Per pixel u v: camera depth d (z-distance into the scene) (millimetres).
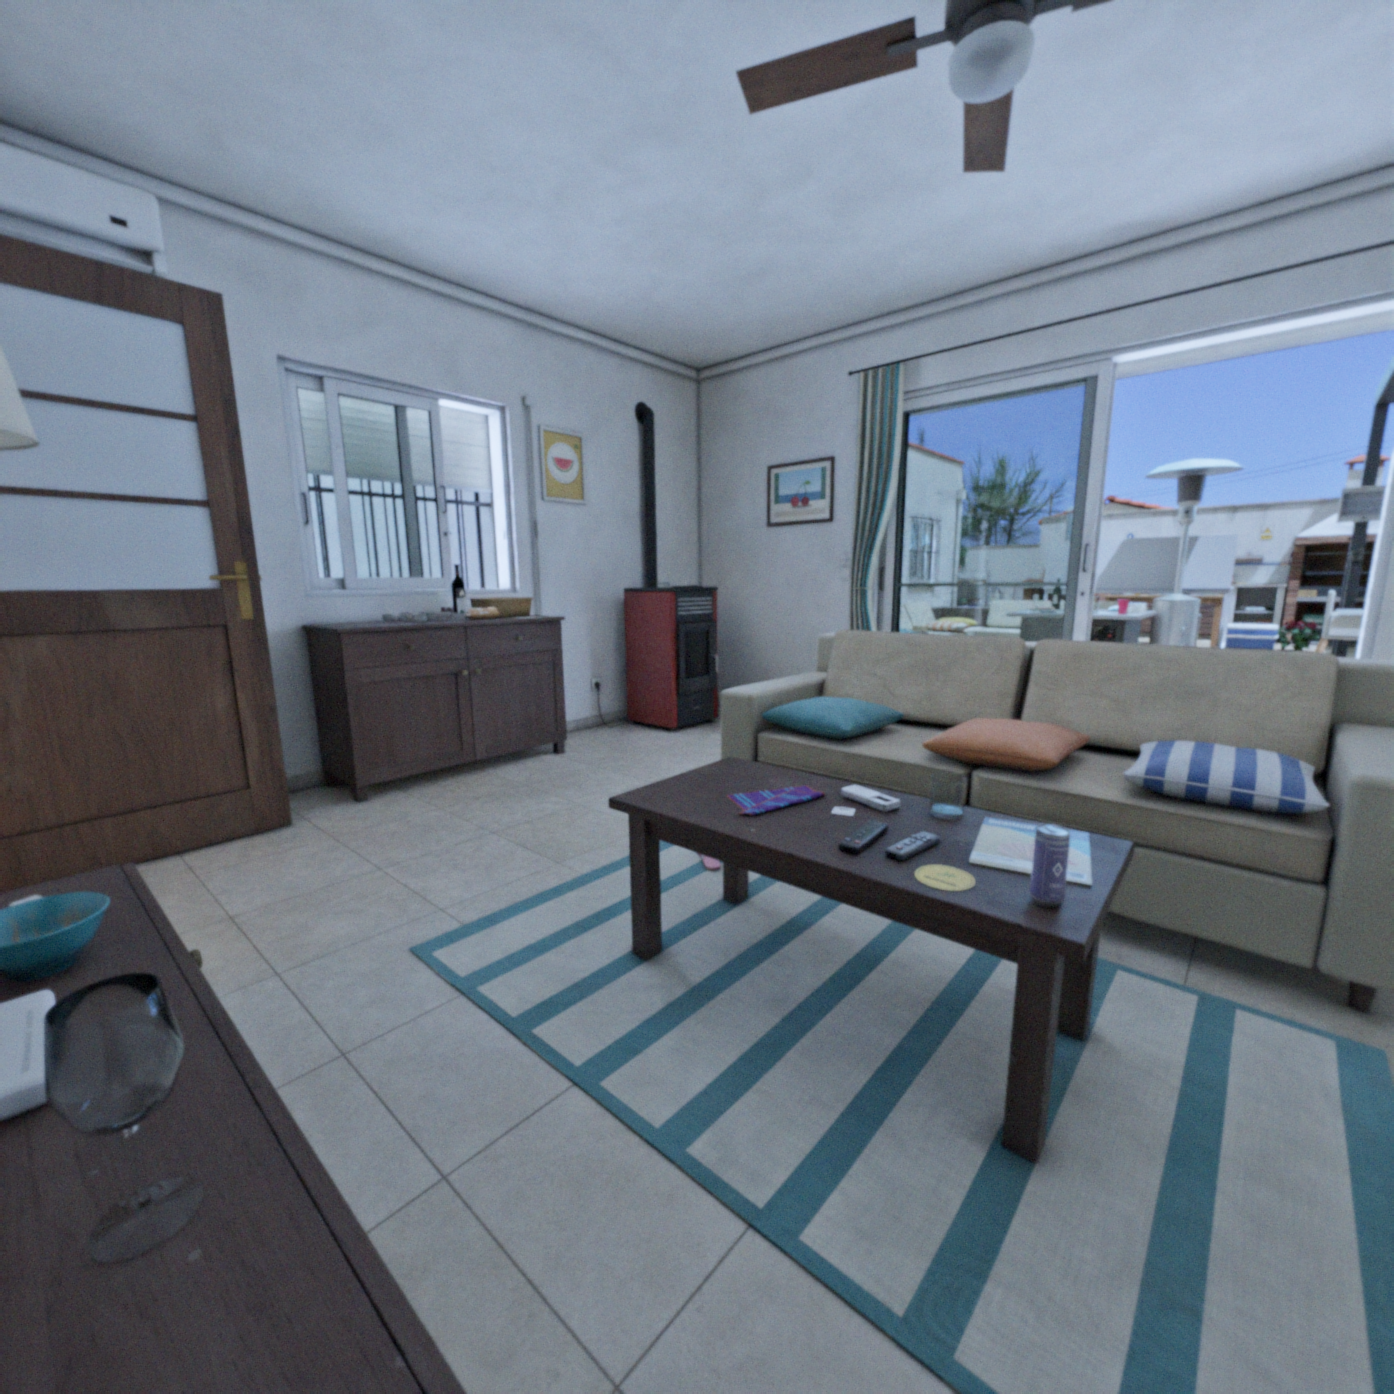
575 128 2297
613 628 4643
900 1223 1024
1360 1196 1062
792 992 1602
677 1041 1434
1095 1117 1222
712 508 5077
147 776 2377
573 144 2381
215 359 2376
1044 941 1031
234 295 2812
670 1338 875
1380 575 2766
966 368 3708
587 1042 1433
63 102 2154
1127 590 7466
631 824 1696
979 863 1270
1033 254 3214
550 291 3578
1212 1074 1326
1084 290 3287
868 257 3230
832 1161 1134
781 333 4211
